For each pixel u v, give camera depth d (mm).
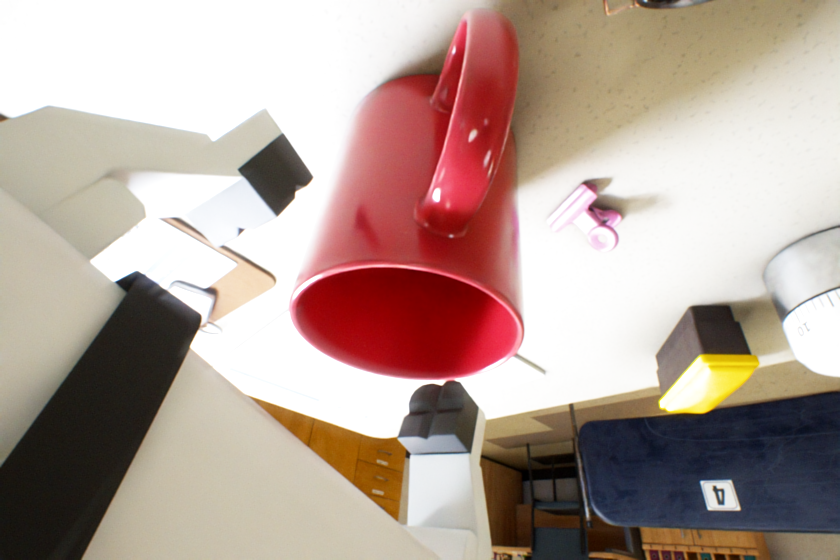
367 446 2652
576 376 383
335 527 52
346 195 133
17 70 178
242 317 352
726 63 148
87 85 181
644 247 232
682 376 276
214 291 314
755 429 771
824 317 193
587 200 199
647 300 273
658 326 298
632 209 210
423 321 190
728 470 780
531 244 239
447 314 189
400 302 195
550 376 389
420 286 201
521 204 215
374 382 436
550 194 207
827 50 141
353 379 435
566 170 194
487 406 474
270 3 146
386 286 197
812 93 154
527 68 157
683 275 248
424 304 195
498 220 133
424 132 140
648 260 240
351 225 122
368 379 430
